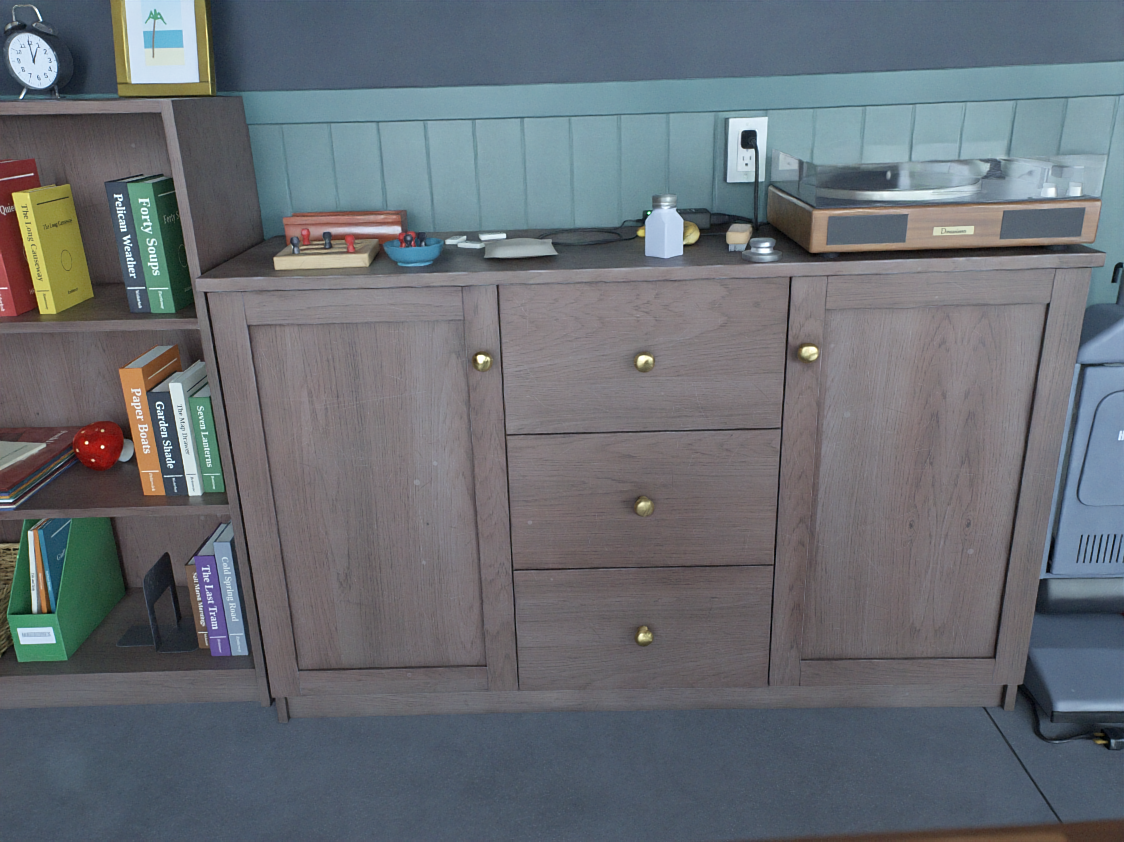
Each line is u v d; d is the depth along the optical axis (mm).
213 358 1581
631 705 1774
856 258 1454
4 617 1860
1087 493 1728
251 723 1780
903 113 1762
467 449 1570
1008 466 1573
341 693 1731
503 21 1713
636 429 1547
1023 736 1688
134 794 1616
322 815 1552
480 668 1710
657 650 1694
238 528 1691
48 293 1611
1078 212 1415
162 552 2072
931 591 1656
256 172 1808
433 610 1678
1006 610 1659
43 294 1611
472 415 1541
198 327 1569
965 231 1427
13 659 1854
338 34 1723
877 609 1670
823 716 1750
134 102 1442
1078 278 1456
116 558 2040
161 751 1715
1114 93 1741
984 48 1724
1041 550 1618
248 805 1580
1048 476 1570
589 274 1446
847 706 1770
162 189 1573
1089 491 1726
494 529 1613
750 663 1702
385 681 1721
